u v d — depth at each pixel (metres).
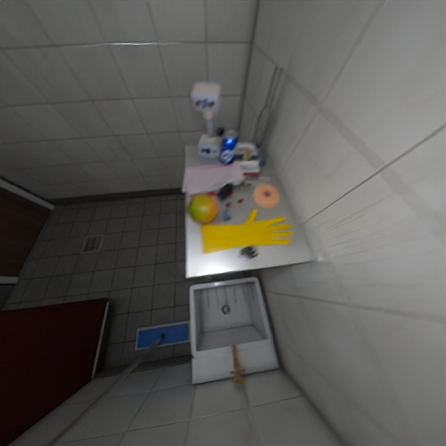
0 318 0.468
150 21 0.530
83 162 1.063
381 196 0.222
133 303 1.057
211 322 0.987
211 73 0.697
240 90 0.777
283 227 0.425
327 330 0.368
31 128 0.806
